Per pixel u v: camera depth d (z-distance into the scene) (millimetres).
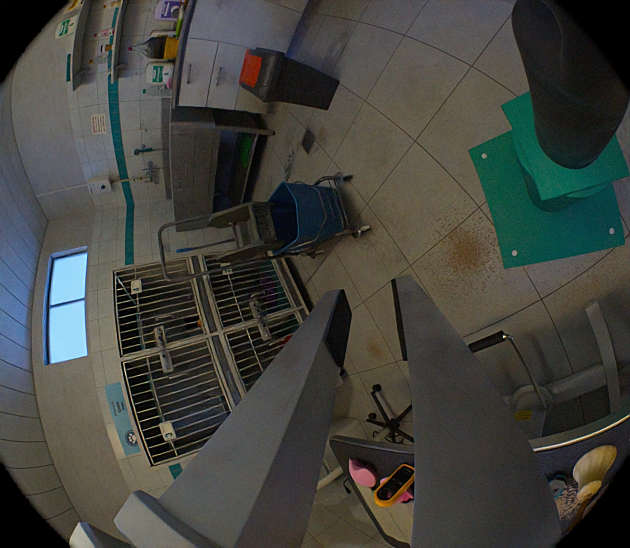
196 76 1051
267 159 1935
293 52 1215
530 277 539
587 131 57
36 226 1201
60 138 993
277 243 1074
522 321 575
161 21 777
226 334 1283
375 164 991
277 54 743
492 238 635
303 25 1033
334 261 1412
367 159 1023
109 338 1370
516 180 510
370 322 1240
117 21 504
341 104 1060
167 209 2278
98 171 1521
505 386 631
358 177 1101
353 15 767
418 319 57
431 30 527
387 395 1212
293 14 900
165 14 683
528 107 149
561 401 397
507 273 608
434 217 811
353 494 1001
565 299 439
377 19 681
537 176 171
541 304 513
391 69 754
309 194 997
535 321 534
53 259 1401
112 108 1152
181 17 678
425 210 838
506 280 614
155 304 1685
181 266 1507
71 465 661
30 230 1091
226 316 1927
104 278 1576
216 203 2643
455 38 474
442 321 52
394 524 405
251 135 1748
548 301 491
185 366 1545
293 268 1896
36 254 1202
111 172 1628
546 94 62
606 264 304
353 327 1376
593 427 89
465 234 717
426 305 61
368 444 476
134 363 1057
